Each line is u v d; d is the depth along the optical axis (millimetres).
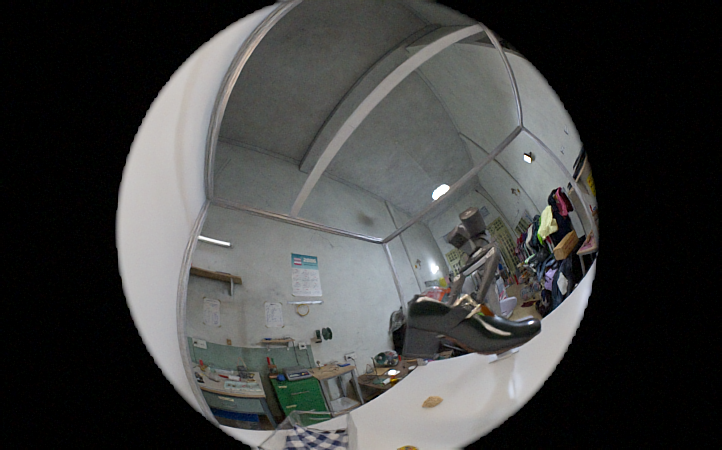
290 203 2474
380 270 2986
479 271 434
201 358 424
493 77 462
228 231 1472
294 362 1117
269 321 1267
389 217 4740
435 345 148
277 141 2646
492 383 130
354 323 1925
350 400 928
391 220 4707
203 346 532
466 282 3491
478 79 733
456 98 1717
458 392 200
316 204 2904
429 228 7254
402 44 1016
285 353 1134
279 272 1706
